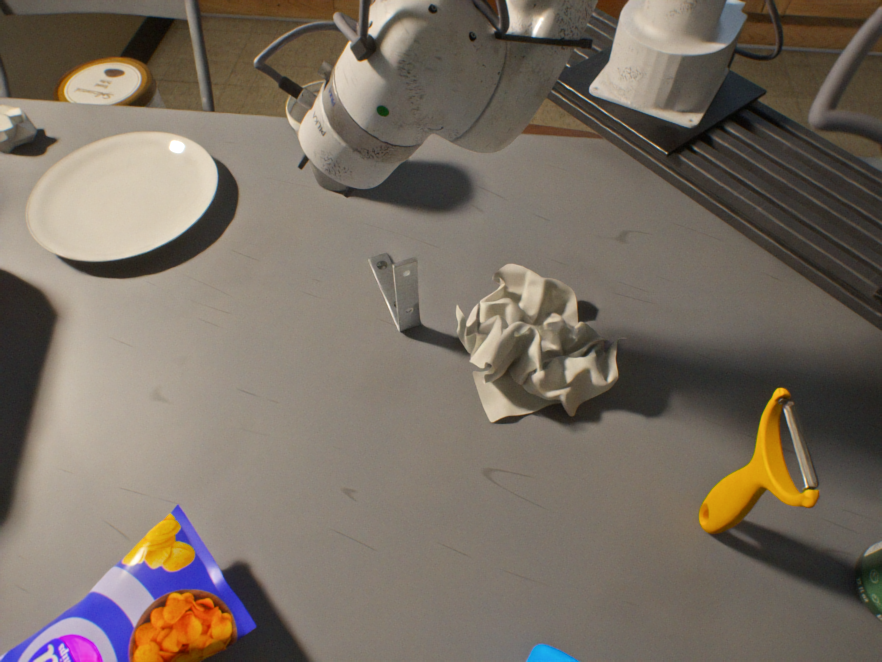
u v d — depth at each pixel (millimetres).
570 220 679
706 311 610
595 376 529
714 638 448
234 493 509
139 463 523
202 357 582
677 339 592
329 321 605
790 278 633
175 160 721
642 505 502
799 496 355
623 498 506
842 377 568
